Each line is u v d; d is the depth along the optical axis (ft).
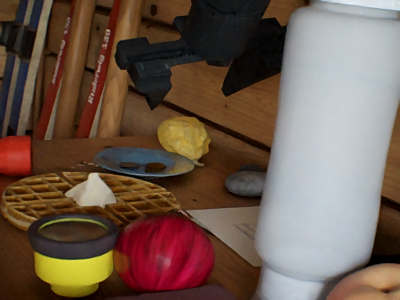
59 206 2.305
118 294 1.844
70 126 4.344
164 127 3.103
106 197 2.356
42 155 2.985
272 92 3.177
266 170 3.232
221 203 2.654
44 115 4.611
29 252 2.027
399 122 2.581
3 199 2.268
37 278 1.872
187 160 2.982
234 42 1.966
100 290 1.854
